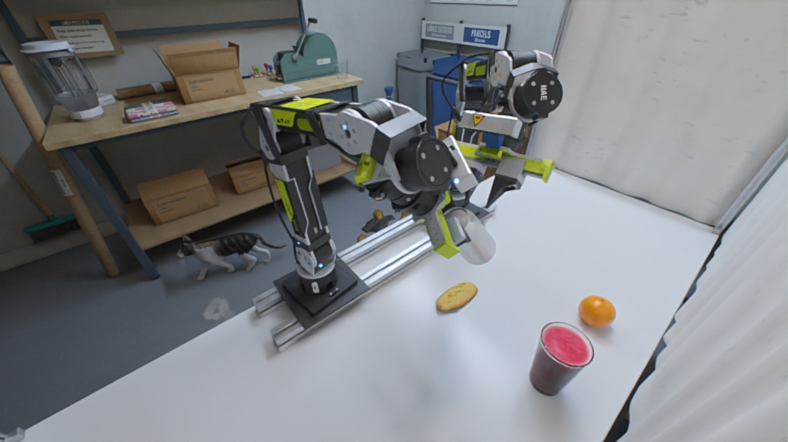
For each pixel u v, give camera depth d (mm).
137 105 1605
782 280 359
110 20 1713
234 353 710
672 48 952
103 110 1607
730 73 881
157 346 1485
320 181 2283
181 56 1517
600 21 1061
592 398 619
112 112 1577
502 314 779
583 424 583
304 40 1970
